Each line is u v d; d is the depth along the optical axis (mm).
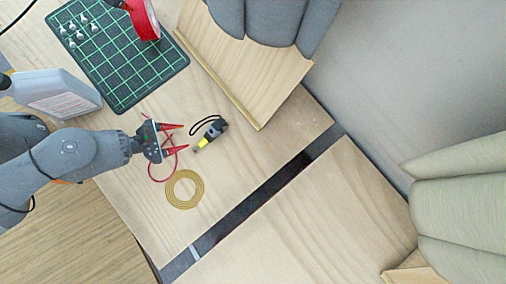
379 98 664
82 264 883
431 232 476
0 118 827
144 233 831
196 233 836
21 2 964
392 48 524
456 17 388
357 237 848
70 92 745
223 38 816
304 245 839
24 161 570
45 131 945
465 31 391
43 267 878
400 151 745
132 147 732
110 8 966
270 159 886
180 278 810
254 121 895
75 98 783
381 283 824
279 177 1669
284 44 575
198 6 824
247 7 491
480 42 384
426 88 521
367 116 766
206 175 870
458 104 484
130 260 890
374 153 881
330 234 847
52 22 950
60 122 888
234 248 831
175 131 894
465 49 408
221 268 819
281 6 450
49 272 876
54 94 727
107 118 895
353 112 816
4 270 873
